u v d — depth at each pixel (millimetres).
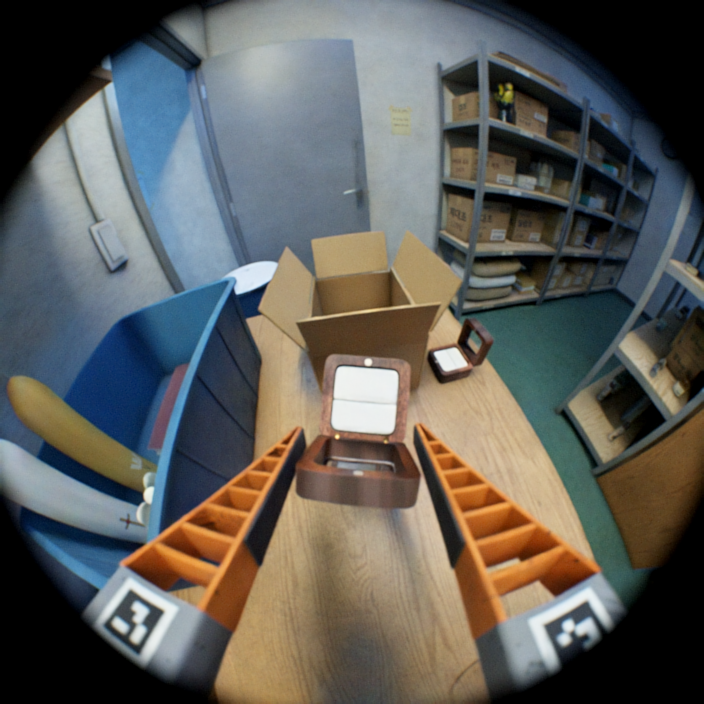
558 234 1427
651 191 800
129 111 513
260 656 89
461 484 72
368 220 1443
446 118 1025
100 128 162
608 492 582
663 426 342
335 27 493
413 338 251
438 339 411
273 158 997
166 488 102
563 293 1767
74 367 216
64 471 123
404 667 81
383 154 1215
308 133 945
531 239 1463
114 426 242
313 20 433
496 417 284
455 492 61
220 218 1311
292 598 149
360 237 381
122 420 264
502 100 646
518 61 400
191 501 128
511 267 1488
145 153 787
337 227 1423
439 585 149
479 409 298
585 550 117
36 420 81
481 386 326
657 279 345
